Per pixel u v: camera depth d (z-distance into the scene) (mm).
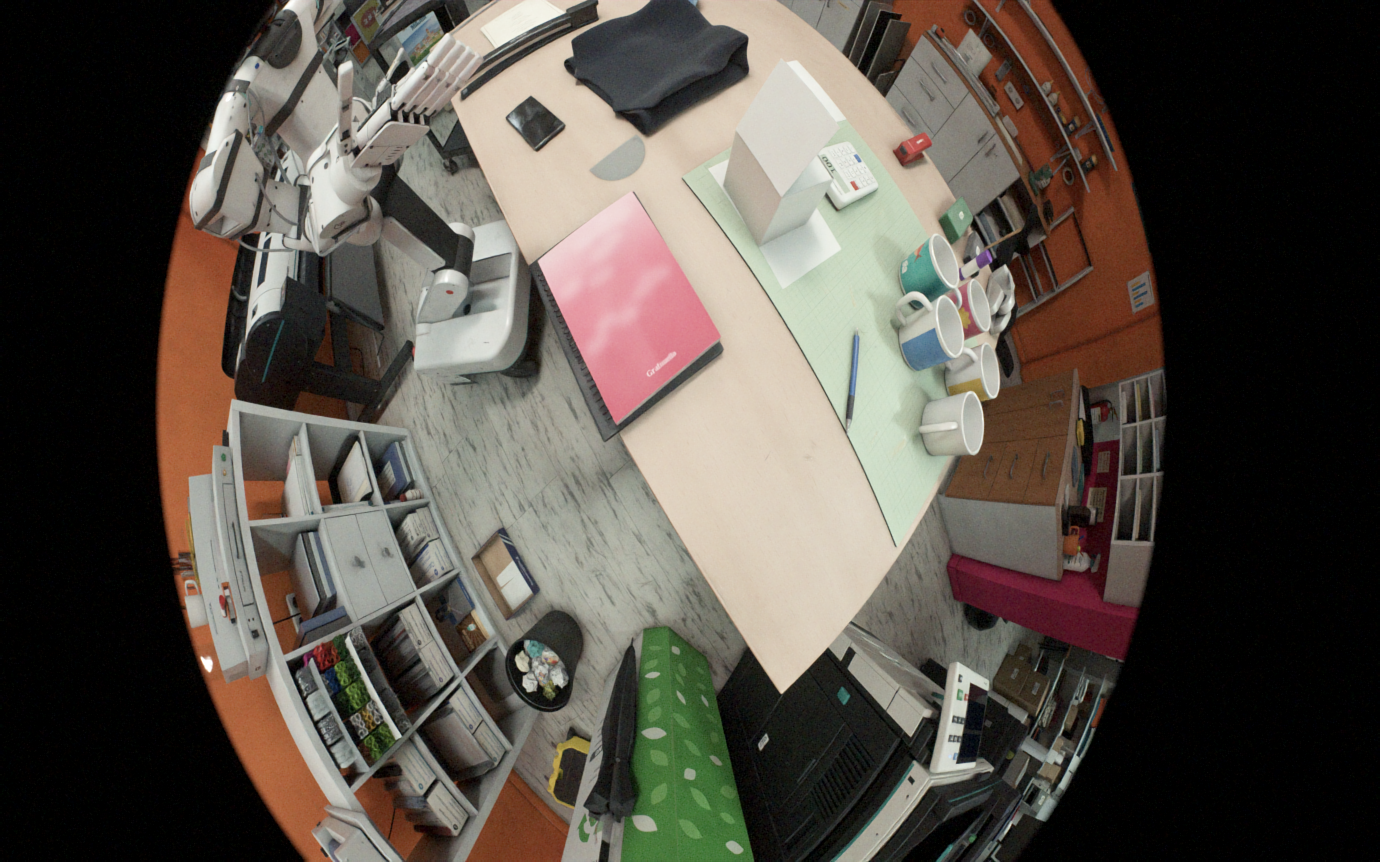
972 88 637
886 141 458
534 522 1299
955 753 214
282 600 417
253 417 334
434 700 691
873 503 383
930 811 157
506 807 889
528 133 436
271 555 343
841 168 407
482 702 1186
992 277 413
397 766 375
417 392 1357
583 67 444
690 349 370
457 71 177
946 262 341
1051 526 460
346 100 88
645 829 366
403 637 753
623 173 433
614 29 432
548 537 1293
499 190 433
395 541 907
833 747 493
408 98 153
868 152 444
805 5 1252
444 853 282
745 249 414
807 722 633
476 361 999
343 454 888
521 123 440
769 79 257
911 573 1262
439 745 699
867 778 344
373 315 1048
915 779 239
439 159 1525
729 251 419
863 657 593
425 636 826
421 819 338
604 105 451
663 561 1286
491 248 1029
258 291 344
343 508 728
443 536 1247
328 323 1329
